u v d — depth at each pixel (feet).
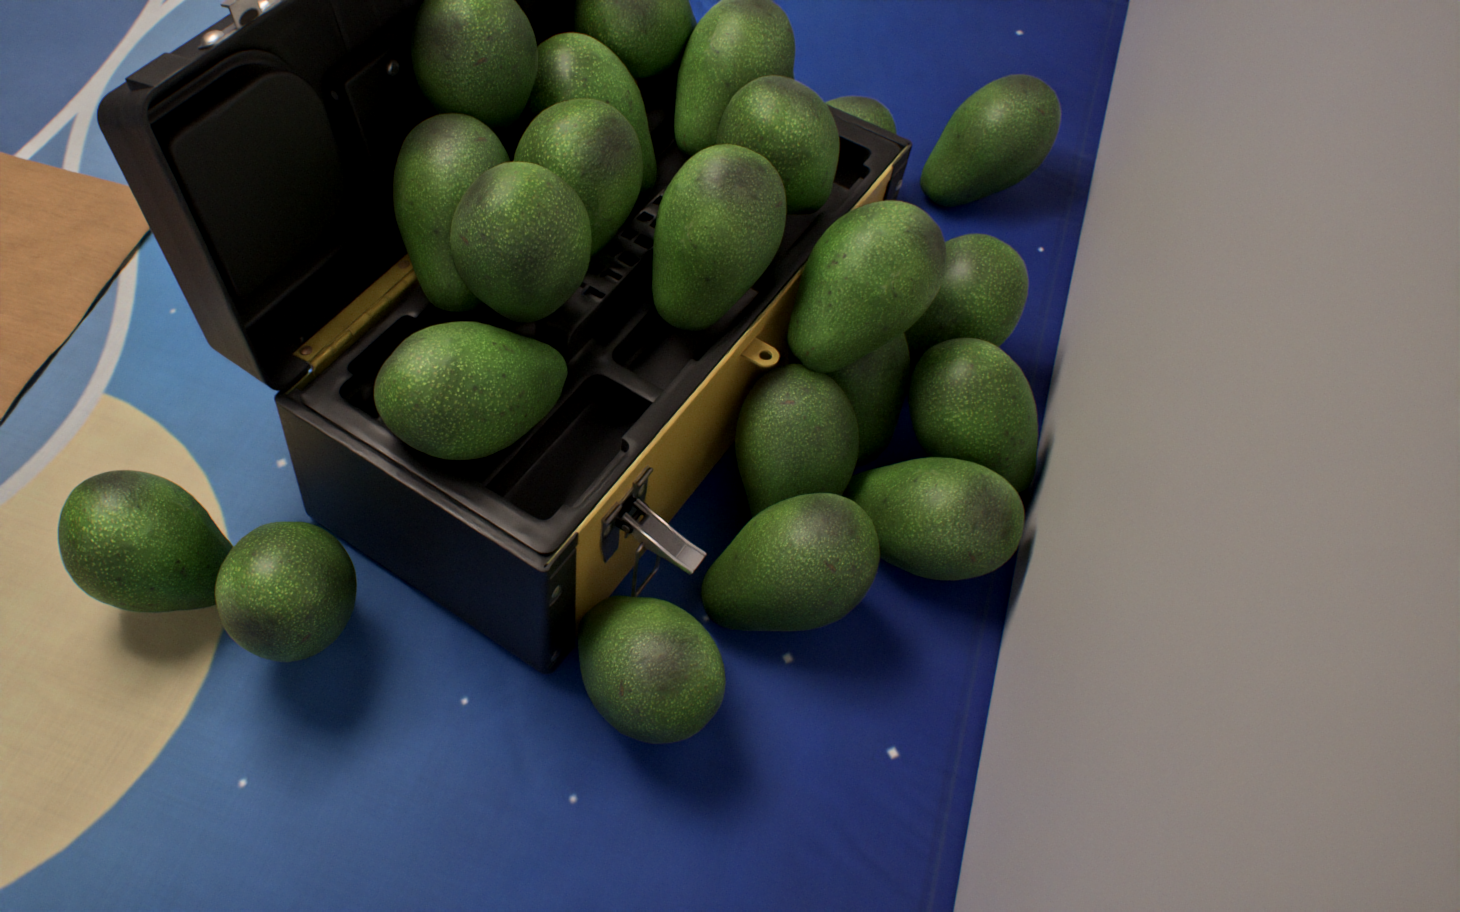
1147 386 1.714
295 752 2.122
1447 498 0.796
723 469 2.484
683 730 1.981
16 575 2.317
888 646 2.260
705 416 2.257
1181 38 2.358
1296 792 0.883
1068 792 1.490
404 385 1.929
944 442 2.300
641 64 2.467
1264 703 0.983
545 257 1.940
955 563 2.190
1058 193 2.978
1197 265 1.646
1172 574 1.328
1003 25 3.364
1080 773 1.461
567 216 1.949
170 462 2.471
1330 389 1.045
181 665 2.214
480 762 2.116
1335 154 1.228
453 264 2.149
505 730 2.150
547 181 1.946
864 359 2.349
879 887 2.009
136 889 1.989
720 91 2.423
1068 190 2.985
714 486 2.459
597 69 2.296
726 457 2.502
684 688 1.951
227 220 2.031
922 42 3.317
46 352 2.612
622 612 2.052
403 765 2.111
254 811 2.063
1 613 2.271
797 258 2.334
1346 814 0.804
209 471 2.460
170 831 2.043
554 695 2.190
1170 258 1.826
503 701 2.182
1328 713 0.869
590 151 2.100
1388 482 0.885
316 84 2.188
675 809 2.075
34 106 3.094
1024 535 2.363
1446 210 0.933
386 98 2.251
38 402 2.554
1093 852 1.320
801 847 2.043
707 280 2.162
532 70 2.213
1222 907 0.953
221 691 2.186
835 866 2.027
